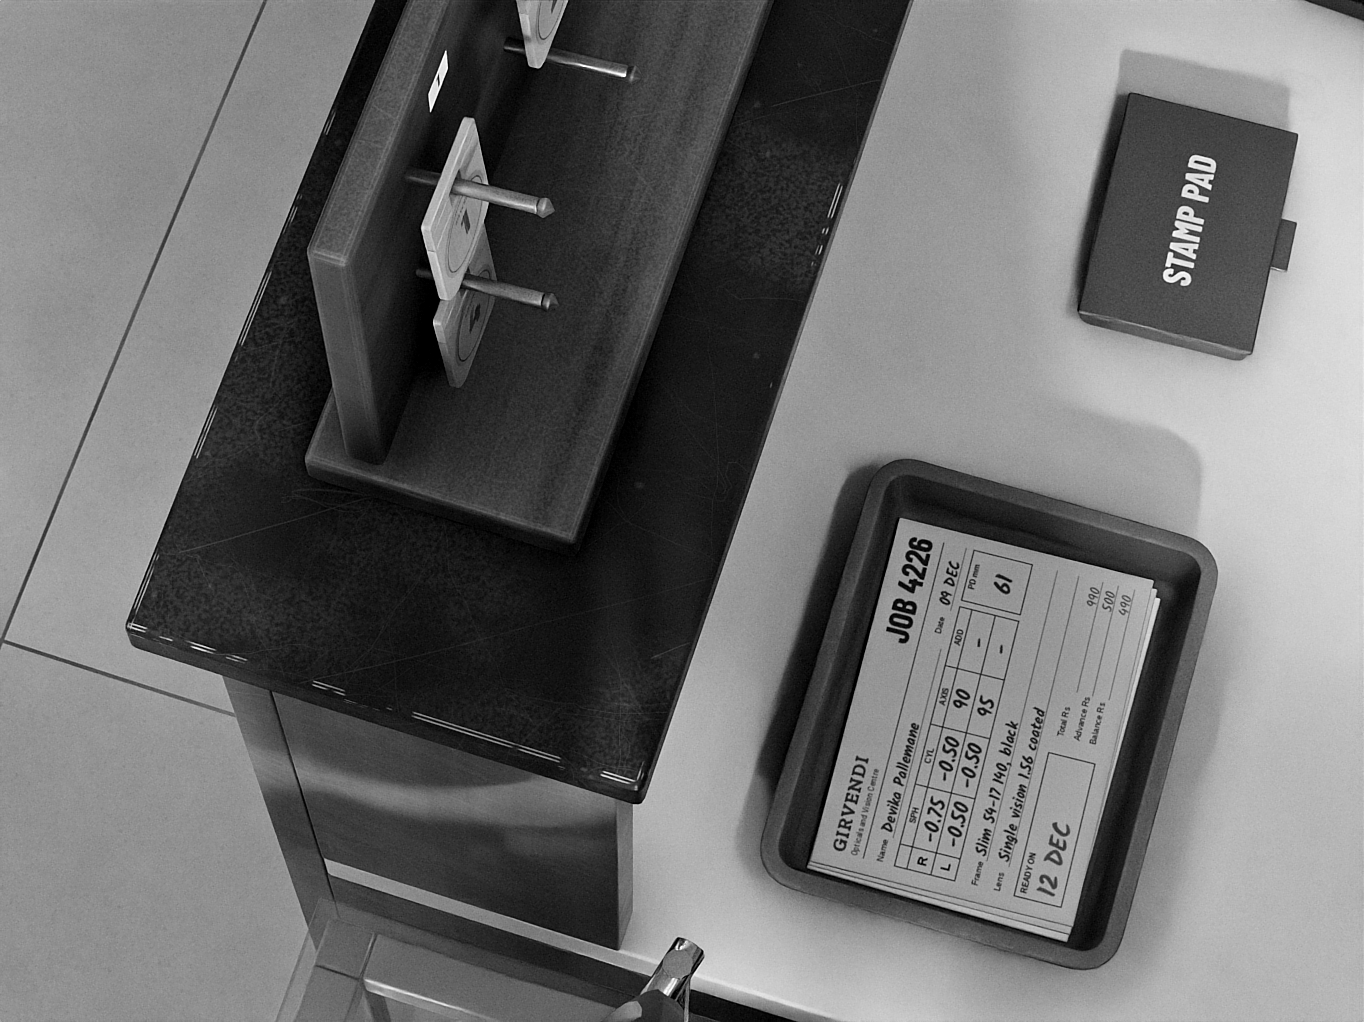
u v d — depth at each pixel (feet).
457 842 4.297
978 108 4.988
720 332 3.999
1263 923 4.567
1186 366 4.849
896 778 4.605
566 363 3.927
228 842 7.172
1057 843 4.575
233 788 7.213
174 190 7.697
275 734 4.111
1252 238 4.867
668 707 3.844
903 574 4.706
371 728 3.960
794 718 4.663
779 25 4.141
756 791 4.627
